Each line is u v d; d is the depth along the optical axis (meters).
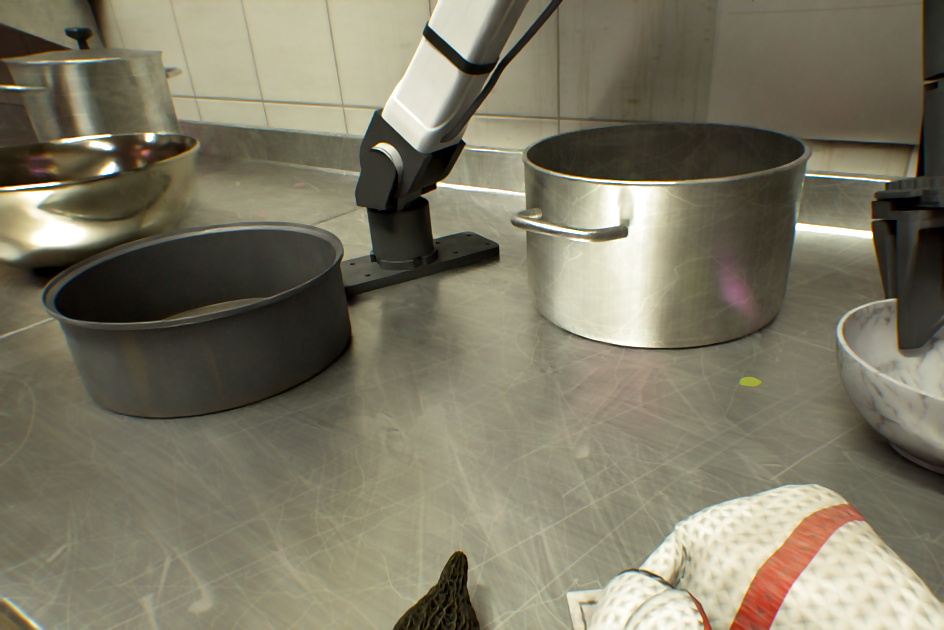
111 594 0.317
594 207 0.465
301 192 0.990
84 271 0.519
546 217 0.505
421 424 0.427
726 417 0.417
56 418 0.459
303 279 0.607
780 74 0.695
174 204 0.732
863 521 0.247
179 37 1.228
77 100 0.956
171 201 0.723
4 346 0.566
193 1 1.166
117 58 0.958
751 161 0.591
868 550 0.224
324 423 0.435
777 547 0.236
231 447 0.417
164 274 0.584
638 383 0.458
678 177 0.644
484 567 0.318
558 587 0.305
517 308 0.580
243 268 0.612
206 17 1.164
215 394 0.447
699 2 0.716
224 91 1.219
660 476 0.370
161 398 0.443
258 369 0.454
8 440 0.439
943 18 0.369
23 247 0.658
